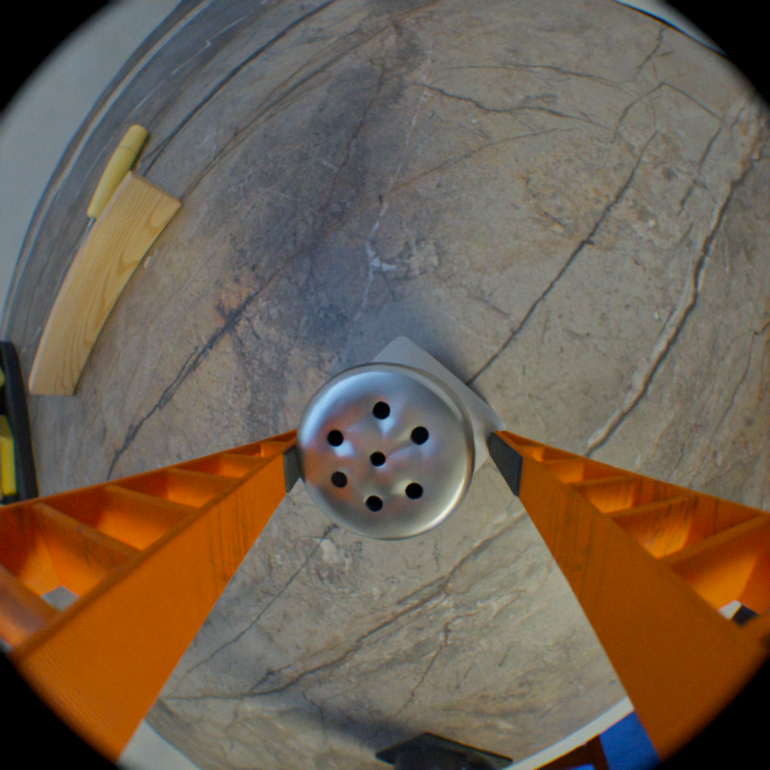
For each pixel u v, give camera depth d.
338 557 0.175
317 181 0.178
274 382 0.182
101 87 0.282
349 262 0.173
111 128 0.257
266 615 0.188
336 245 0.175
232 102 0.199
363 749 0.174
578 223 0.146
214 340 0.192
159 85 0.235
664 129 0.125
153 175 0.217
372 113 0.171
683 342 0.132
